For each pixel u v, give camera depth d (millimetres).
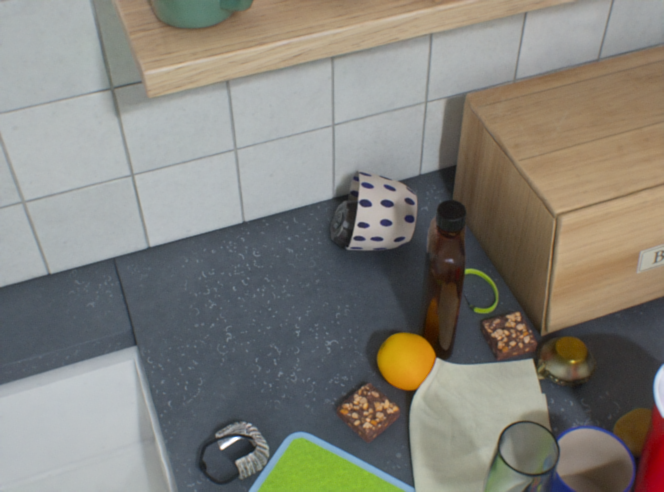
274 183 1212
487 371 1069
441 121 1243
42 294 1161
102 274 1183
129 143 1081
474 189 1179
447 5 797
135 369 1149
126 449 1260
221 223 1229
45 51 958
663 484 889
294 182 1224
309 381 1065
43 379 1115
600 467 940
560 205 991
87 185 1108
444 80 1191
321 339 1107
